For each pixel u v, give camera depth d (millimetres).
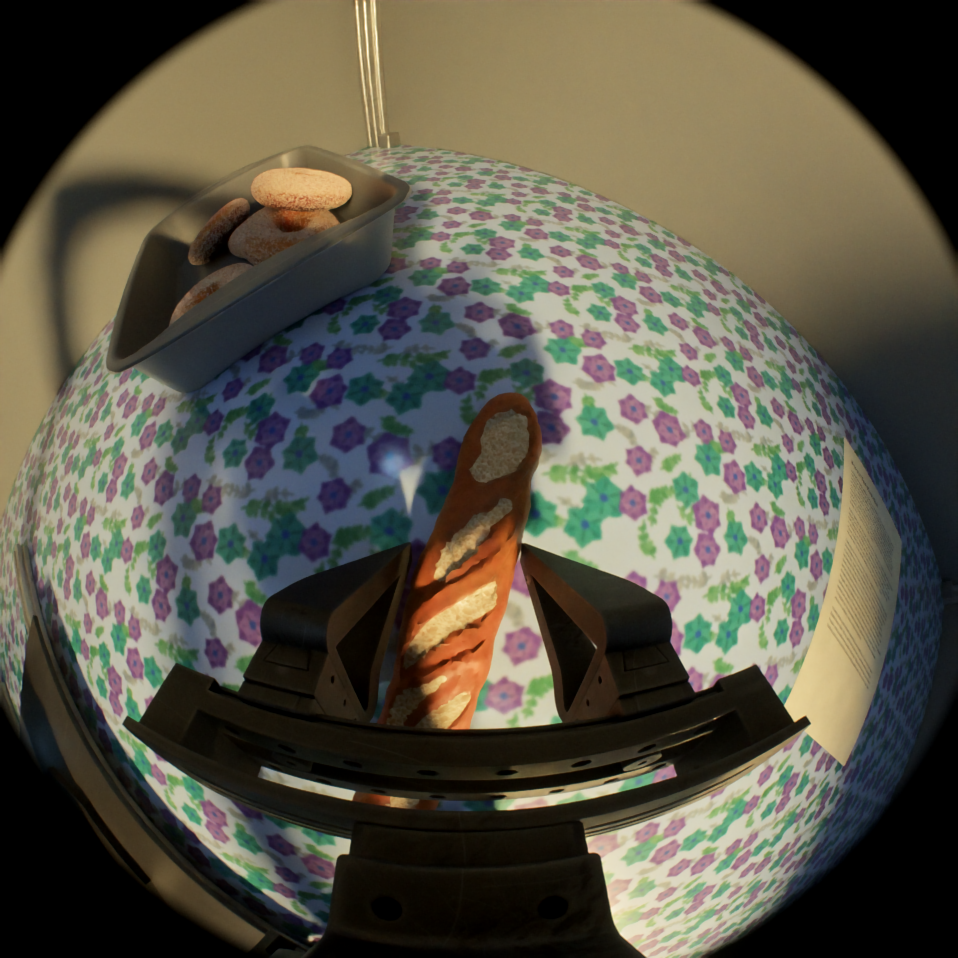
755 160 136
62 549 120
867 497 180
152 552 136
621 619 67
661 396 189
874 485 187
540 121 240
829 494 176
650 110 160
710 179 192
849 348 199
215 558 141
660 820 99
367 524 153
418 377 182
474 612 121
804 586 150
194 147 150
